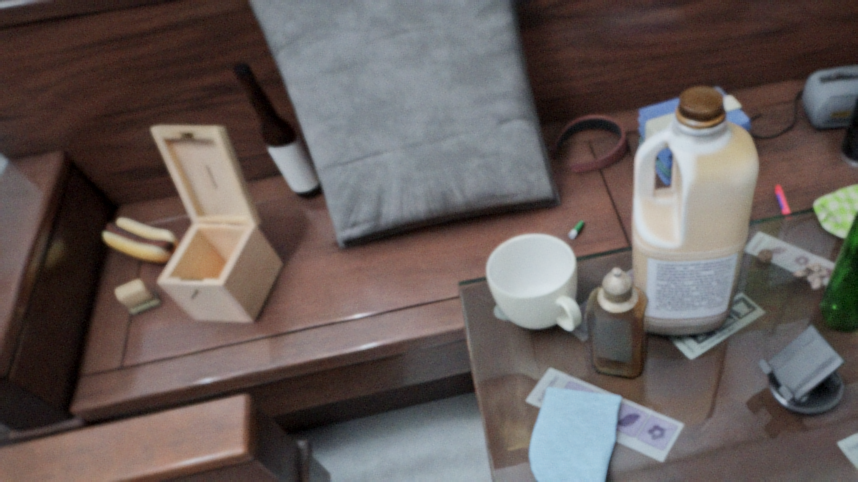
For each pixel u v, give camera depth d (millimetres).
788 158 1152
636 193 582
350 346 962
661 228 594
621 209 1098
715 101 502
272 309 1009
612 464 656
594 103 1216
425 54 900
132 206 1155
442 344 1009
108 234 1046
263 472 780
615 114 1242
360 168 962
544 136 1215
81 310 1005
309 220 1116
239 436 740
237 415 756
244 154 1132
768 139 1183
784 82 1276
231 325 994
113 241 1048
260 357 958
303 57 890
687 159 523
